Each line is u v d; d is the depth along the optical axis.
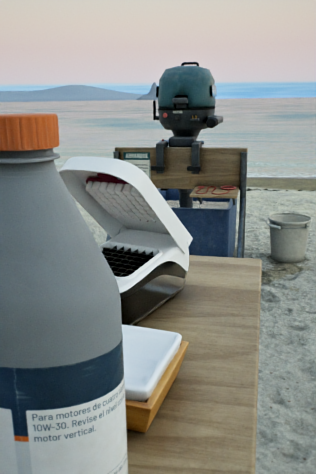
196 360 0.558
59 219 0.253
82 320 0.253
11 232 0.248
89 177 0.666
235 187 2.494
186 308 0.697
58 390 0.257
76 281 0.252
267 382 1.866
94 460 0.276
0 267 0.248
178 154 2.590
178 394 0.494
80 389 0.261
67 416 0.263
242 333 0.620
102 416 0.273
